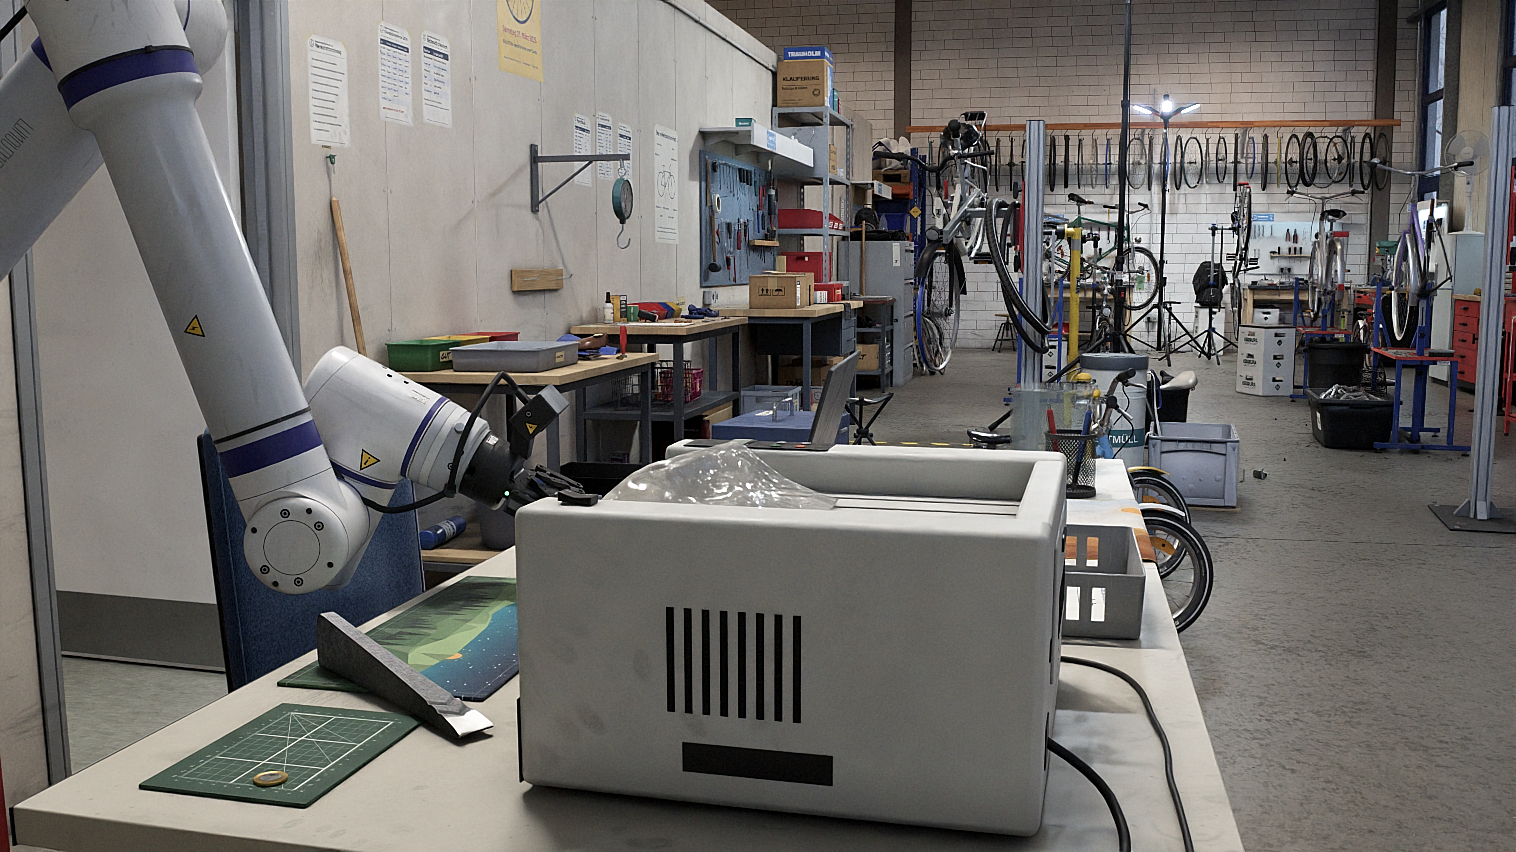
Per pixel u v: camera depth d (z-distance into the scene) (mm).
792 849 811
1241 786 2812
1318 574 4737
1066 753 852
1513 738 3065
